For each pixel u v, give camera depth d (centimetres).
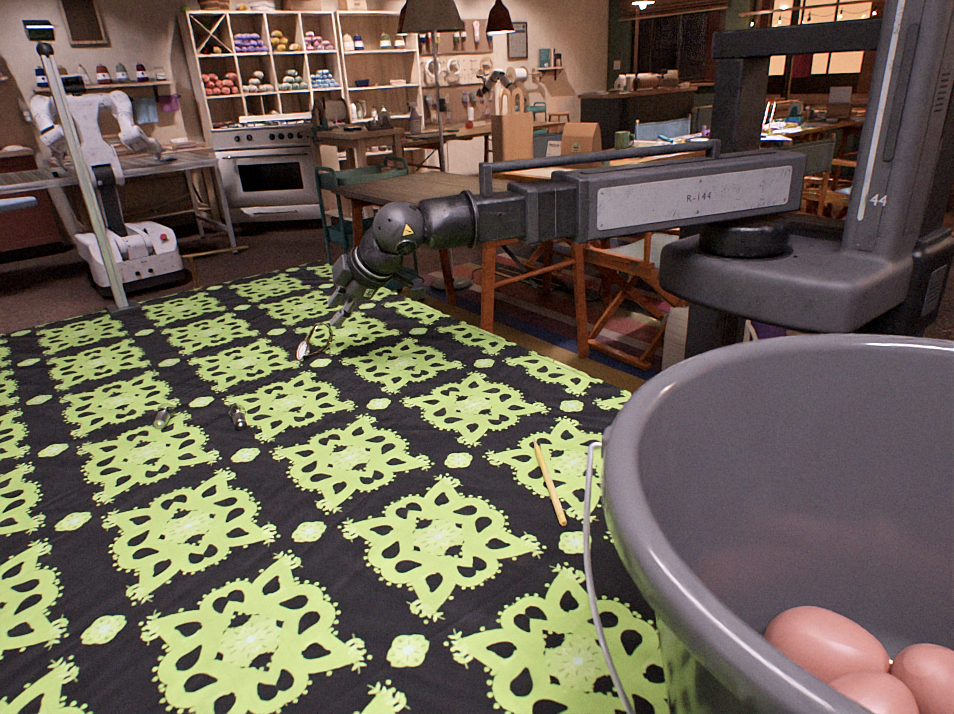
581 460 73.6
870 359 42.6
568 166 303.0
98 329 124.2
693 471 41.5
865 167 94.2
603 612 53.0
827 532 46.3
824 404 43.8
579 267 263.6
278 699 47.1
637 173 90.9
